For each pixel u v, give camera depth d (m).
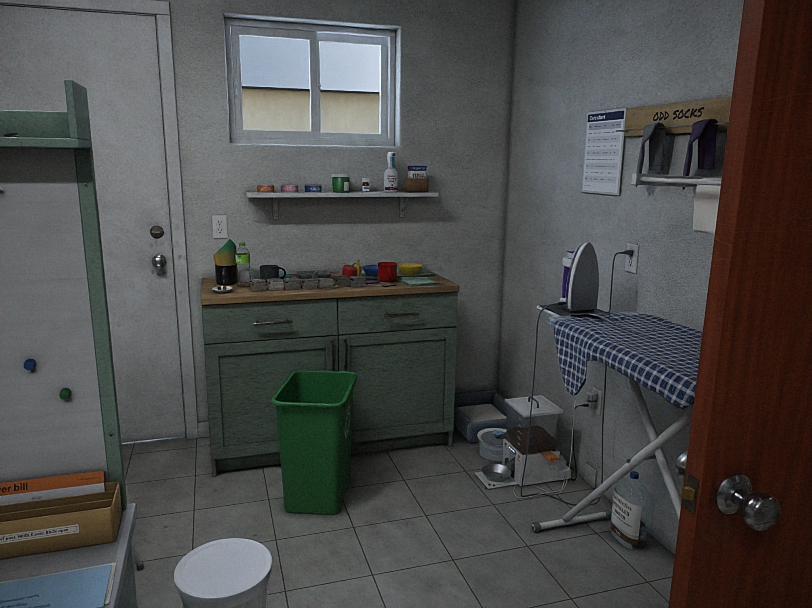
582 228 2.786
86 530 1.082
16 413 1.109
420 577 2.185
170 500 2.659
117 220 2.925
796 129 0.828
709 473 0.919
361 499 2.684
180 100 2.890
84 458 1.161
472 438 3.215
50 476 1.143
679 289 2.226
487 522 2.523
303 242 3.202
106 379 1.141
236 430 2.828
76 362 1.120
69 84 0.941
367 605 2.045
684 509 0.956
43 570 1.027
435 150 3.301
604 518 2.561
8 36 2.644
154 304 3.056
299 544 2.365
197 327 3.139
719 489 0.928
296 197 3.142
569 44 2.804
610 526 2.457
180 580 1.691
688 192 2.158
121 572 1.027
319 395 2.816
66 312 1.097
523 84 3.226
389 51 3.211
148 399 3.148
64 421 1.136
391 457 3.067
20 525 1.047
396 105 3.248
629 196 2.462
